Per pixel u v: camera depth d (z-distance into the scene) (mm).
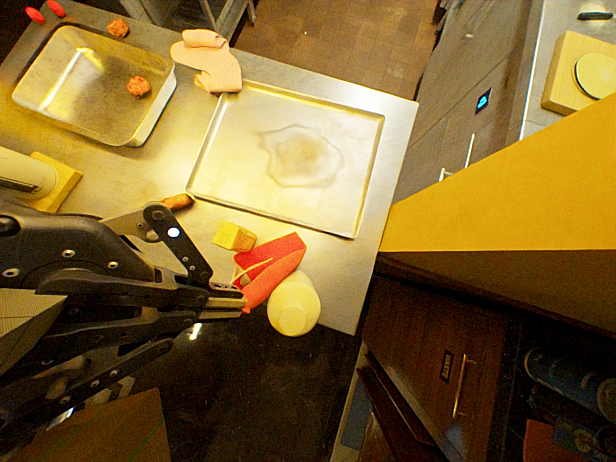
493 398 421
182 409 1158
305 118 379
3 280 57
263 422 1153
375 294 1143
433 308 671
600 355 394
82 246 67
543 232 116
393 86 1525
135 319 85
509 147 158
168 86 368
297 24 1607
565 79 473
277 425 1151
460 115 773
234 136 371
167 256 338
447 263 250
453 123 803
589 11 532
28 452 895
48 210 336
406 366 705
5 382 62
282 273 221
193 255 98
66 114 376
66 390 75
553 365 351
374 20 1623
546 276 164
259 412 1161
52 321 63
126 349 100
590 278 134
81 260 68
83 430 950
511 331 415
